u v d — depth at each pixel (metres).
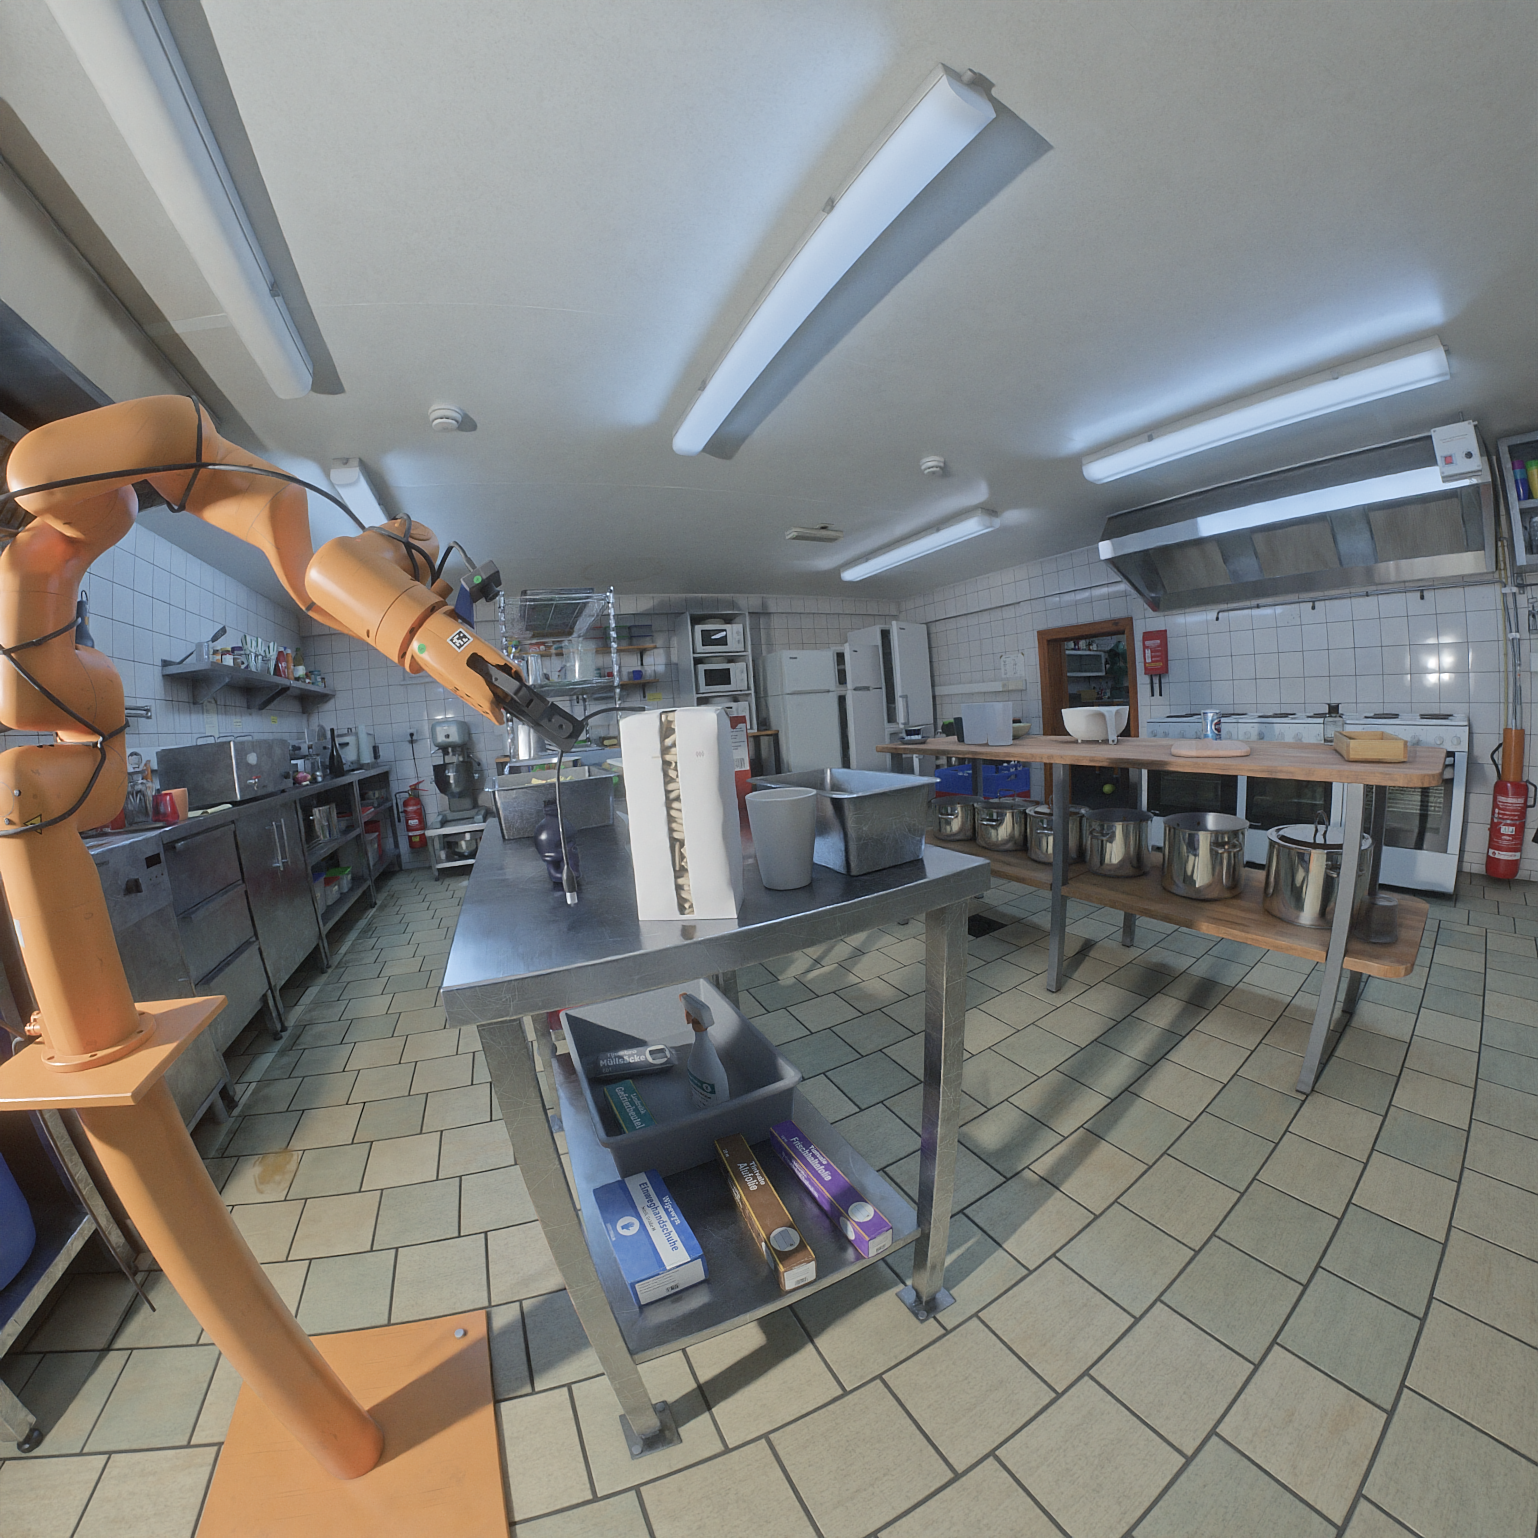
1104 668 7.616
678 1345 0.541
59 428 0.234
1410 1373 0.303
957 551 4.063
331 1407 0.371
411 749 4.160
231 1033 1.266
